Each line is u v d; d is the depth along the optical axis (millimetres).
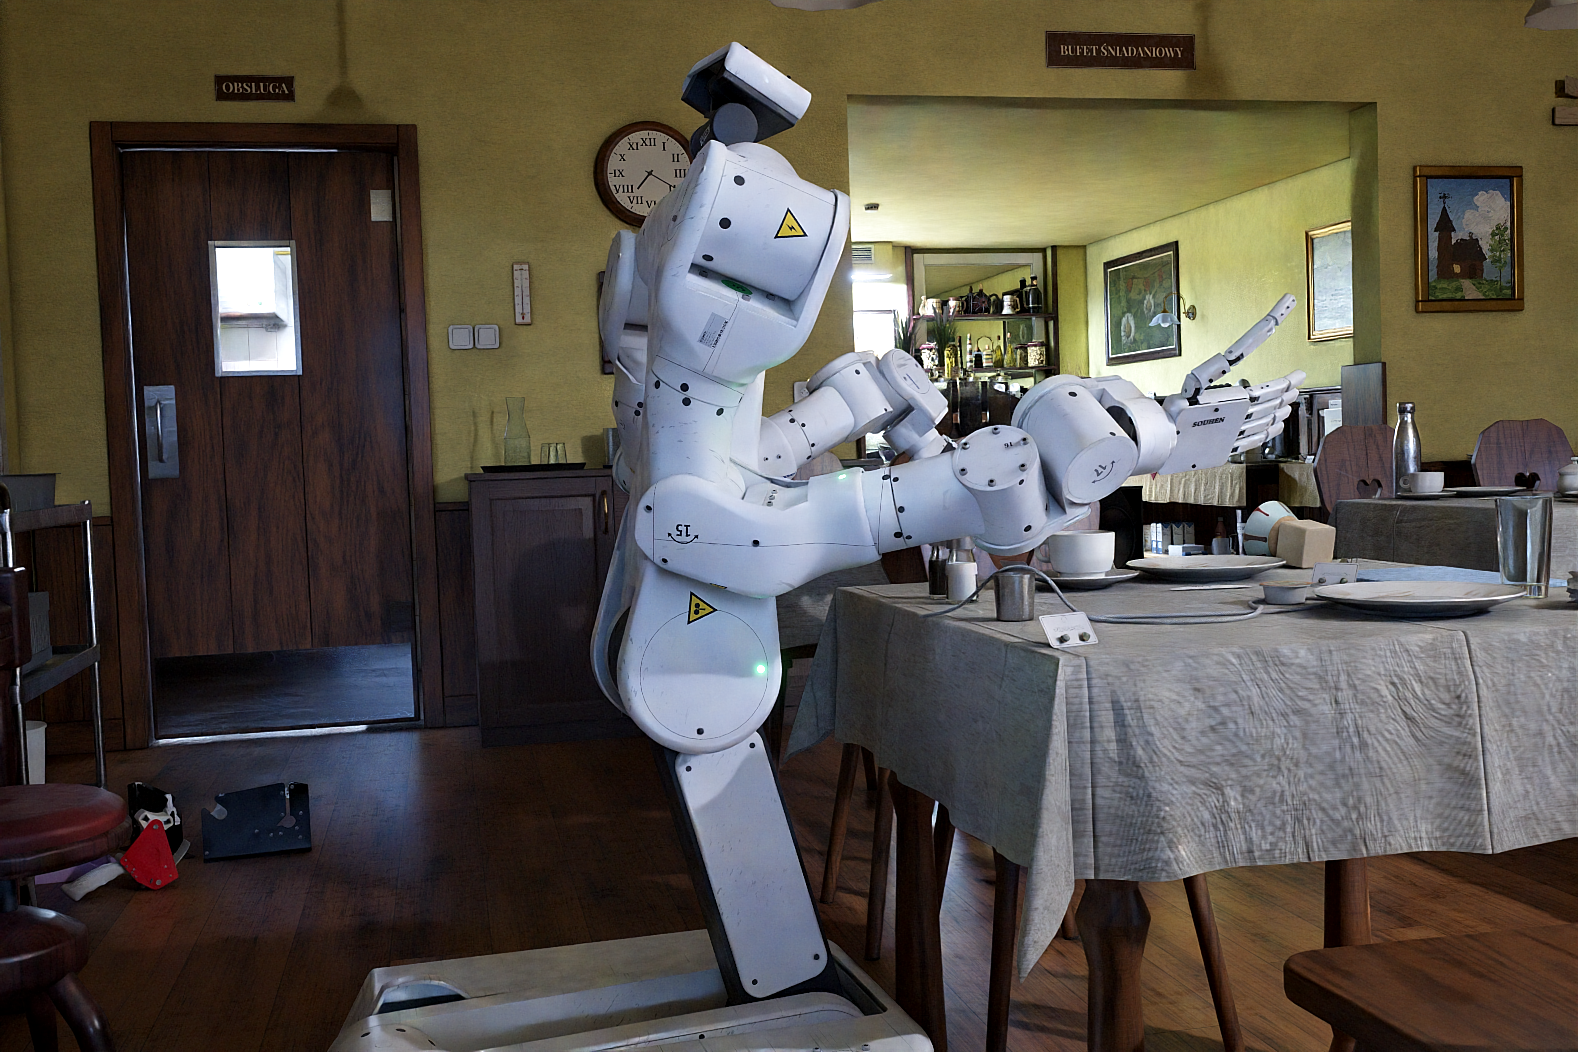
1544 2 4068
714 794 1564
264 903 3414
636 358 1822
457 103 5524
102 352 5302
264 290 10877
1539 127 6473
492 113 5551
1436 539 3831
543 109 5589
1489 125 6421
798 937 1593
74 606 5299
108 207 5275
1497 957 1433
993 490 1370
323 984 2868
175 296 5421
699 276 1364
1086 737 1393
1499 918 3008
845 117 5831
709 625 1501
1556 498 3678
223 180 5440
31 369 5256
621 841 3849
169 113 5318
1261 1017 2543
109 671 5331
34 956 2094
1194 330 11451
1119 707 1395
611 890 3419
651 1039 1514
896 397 2090
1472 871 3330
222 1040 2605
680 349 1361
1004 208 11005
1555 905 3076
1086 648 1452
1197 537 11488
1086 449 1375
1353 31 6271
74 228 5268
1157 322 11505
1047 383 1427
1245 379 10067
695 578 1414
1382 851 1440
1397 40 6315
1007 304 13122
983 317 13094
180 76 5321
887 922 3120
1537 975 1383
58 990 2119
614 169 5616
